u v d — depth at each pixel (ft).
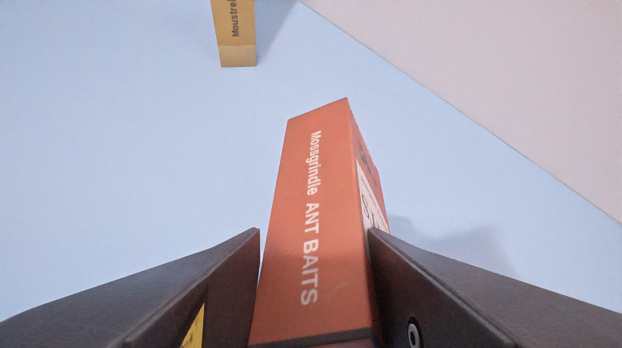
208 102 1.119
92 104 1.063
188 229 0.920
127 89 1.104
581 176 1.076
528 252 1.009
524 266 0.987
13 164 0.944
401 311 0.228
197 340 0.173
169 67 1.166
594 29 0.799
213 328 0.200
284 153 0.488
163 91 1.117
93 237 0.881
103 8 1.257
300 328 0.268
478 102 1.153
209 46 1.232
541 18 0.859
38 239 0.862
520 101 1.048
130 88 1.107
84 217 0.902
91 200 0.925
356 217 0.331
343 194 0.363
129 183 0.960
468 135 1.186
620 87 0.842
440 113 1.216
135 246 0.884
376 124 1.159
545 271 0.987
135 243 0.887
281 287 0.307
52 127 1.010
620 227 1.088
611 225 1.087
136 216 0.919
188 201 0.956
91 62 1.137
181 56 1.195
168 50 1.200
